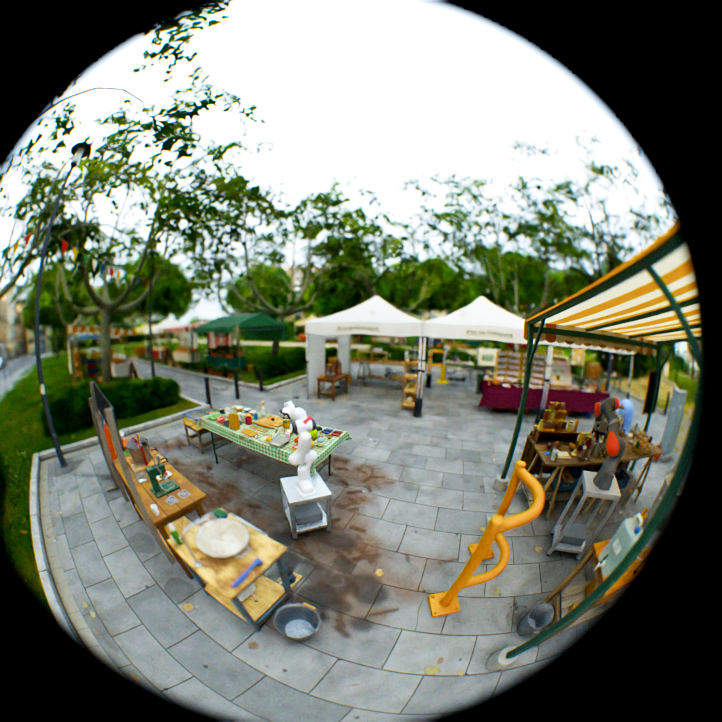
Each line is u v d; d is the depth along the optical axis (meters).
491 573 0.874
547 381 3.665
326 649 0.684
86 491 1.650
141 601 0.686
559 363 4.259
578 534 0.811
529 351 2.018
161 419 4.278
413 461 3.287
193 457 3.219
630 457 0.779
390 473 3.025
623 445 0.672
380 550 1.694
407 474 2.960
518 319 4.250
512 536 1.423
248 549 1.034
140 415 4.326
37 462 1.411
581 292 0.870
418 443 3.858
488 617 0.650
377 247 11.670
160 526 1.064
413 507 2.269
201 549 0.886
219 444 3.762
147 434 3.714
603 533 0.649
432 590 1.127
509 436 3.609
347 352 8.984
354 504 2.418
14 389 3.629
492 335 4.174
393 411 5.555
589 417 3.396
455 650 0.460
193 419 3.327
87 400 3.176
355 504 2.417
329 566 1.534
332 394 6.477
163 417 4.400
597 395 3.151
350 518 2.182
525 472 1.157
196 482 2.603
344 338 8.663
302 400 6.508
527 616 0.402
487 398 4.804
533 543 1.199
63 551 0.593
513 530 1.497
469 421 4.596
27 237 1.022
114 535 1.253
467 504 2.135
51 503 1.042
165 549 1.043
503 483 2.190
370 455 3.563
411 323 5.050
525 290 18.835
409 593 1.150
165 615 0.668
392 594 1.170
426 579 1.261
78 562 0.628
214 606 0.941
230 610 0.885
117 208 2.889
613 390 4.775
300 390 7.554
